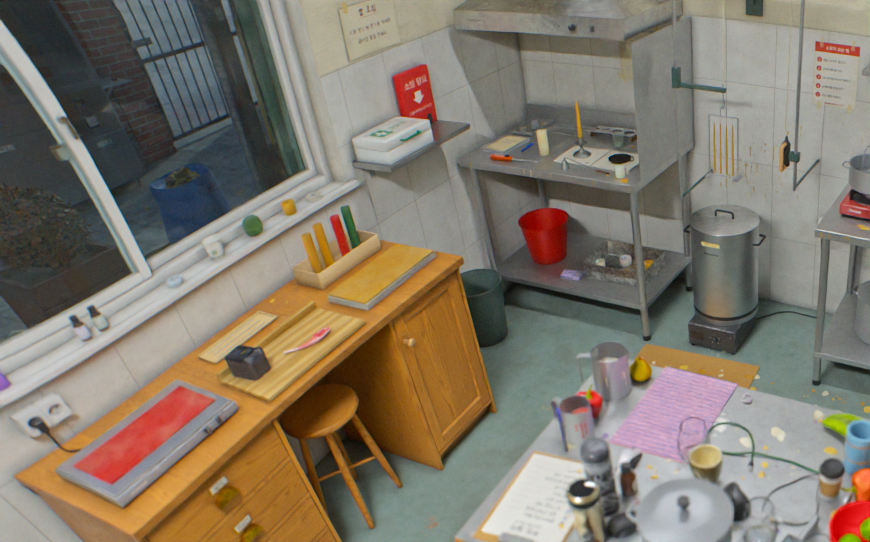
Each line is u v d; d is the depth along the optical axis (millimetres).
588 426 1990
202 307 2281
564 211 3931
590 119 3742
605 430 2061
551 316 3944
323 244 2608
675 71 3102
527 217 3900
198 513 1888
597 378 2111
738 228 3452
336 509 2820
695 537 1599
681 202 3866
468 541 1729
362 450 3085
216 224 2362
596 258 3929
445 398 2971
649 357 3718
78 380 1900
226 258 2312
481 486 2990
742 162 3706
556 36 3530
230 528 2013
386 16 2725
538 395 3449
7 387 1724
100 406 1983
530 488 1870
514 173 3359
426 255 2743
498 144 3510
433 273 2707
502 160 3386
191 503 1859
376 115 2848
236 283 2401
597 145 3573
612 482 1774
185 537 1855
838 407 3531
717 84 3477
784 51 3287
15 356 1780
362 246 2727
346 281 2579
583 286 3786
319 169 2748
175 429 1899
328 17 2458
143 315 2035
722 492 1712
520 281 3822
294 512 2272
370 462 3035
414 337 2702
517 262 3936
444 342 2884
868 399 3590
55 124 1756
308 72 2495
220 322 2370
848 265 3826
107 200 1929
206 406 1985
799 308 4149
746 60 3362
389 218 3094
